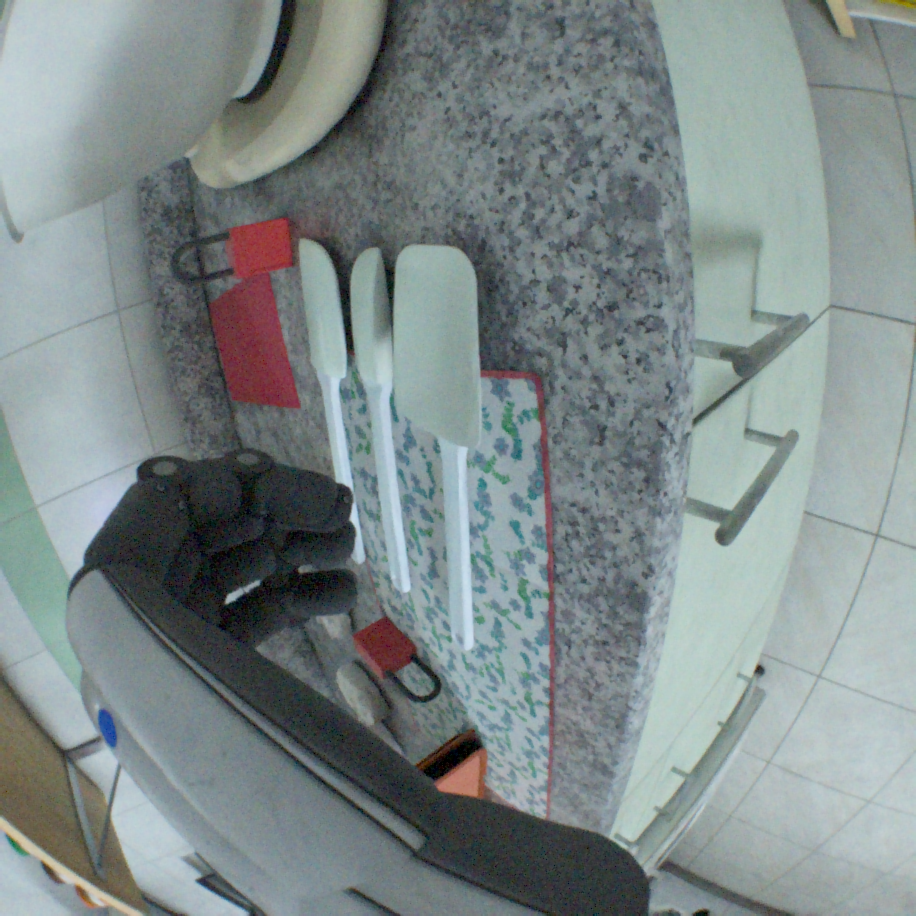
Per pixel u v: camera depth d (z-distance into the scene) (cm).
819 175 51.5
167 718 6.1
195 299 55.6
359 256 24.9
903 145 45.2
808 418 60.2
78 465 50.7
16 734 37.8
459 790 39.3
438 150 19.2
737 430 33.4
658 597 19.9
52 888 40.9
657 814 76.5
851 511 81.0
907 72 34.7
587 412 18.9
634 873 5.8
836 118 53.7
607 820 29.9
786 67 37.3
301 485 15.2
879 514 75.5
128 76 11.9
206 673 6.8
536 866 5.2
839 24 37.1
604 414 18.3
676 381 16.0
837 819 91.4
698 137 21.4
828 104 53.3
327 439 39.2
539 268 18.0
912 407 64.2
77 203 17.1
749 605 58.4
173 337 54.9
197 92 15.9
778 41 35.2
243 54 17.0
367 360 26.8
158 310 52.5
